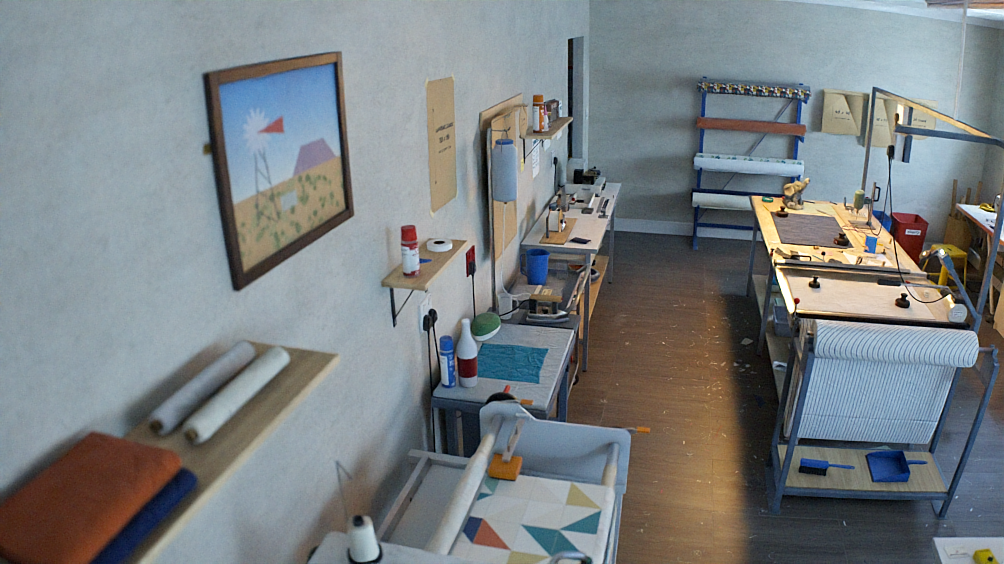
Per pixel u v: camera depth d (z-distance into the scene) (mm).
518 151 3942
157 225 1150
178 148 1187
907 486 2894
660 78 6556
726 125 6383
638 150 6886
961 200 5833
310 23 1603
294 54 1551
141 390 1127
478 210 3227
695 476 3363
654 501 3195
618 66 6614
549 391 2577
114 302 1051
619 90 6703
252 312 1483
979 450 3306
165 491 895
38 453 877
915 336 2602
